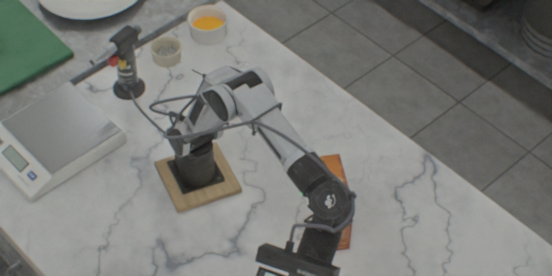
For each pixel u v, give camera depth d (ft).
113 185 6.988
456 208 6.872
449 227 6.769
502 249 6.651
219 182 6.944
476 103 11.629
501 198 10.734
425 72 11.946
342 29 12.414
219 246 6.664
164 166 7.036
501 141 11.256
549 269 6.545
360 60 12.067
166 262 6.580
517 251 6.640
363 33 12.371
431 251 6.643
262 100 5.676
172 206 6.875
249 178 7.035
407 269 6.551
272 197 6.929
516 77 11.908
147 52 7.836
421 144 11.221
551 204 10.682
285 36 12.327
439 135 11.308
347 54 12.132
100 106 7.467
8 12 8.070
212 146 6.759
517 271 6.537
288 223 6.788
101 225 6.767
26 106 7.287
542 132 11.346
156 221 6.792
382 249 6.653
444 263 6.581
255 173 7.064
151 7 8.174
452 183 7.013
